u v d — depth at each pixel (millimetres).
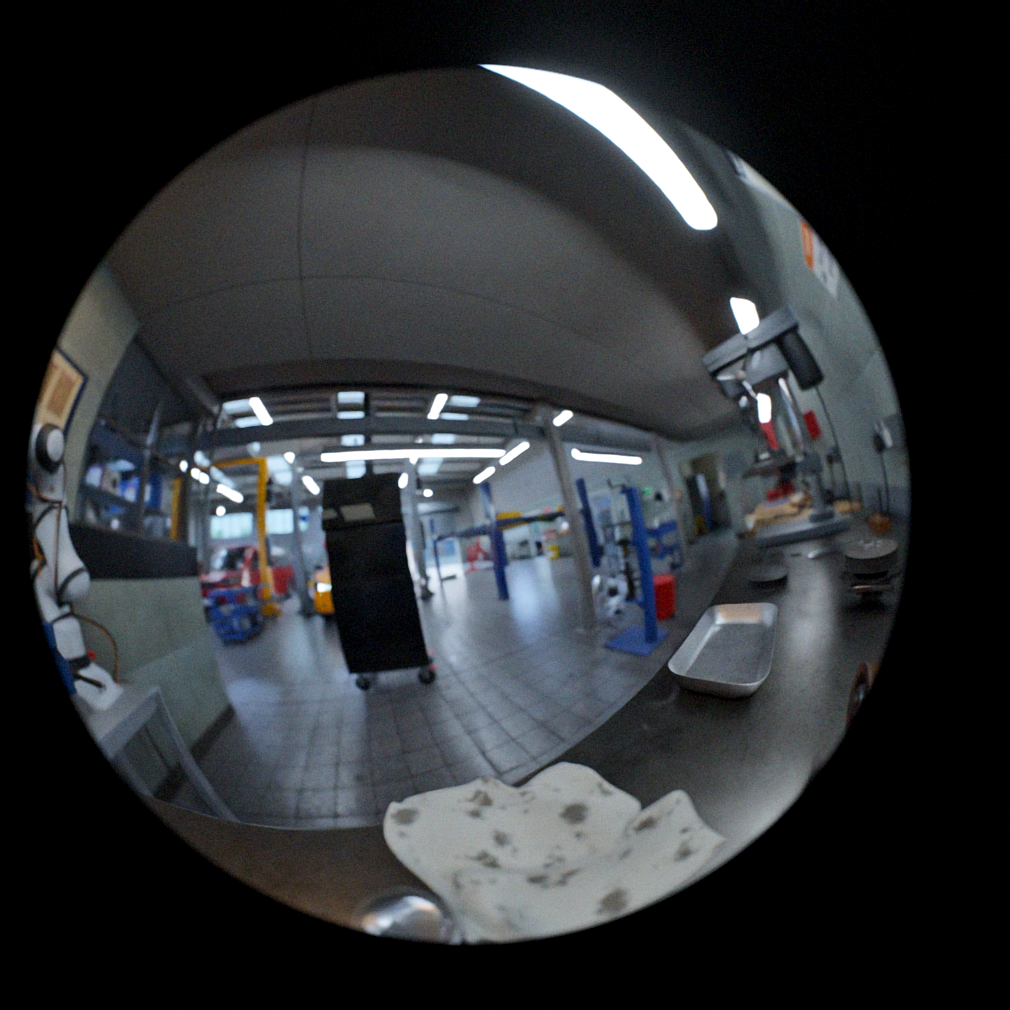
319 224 453
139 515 583
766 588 268
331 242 561
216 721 665
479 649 2314
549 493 9477
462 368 1900
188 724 428
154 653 447
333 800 478
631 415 3146
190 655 736
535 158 281
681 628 1507
